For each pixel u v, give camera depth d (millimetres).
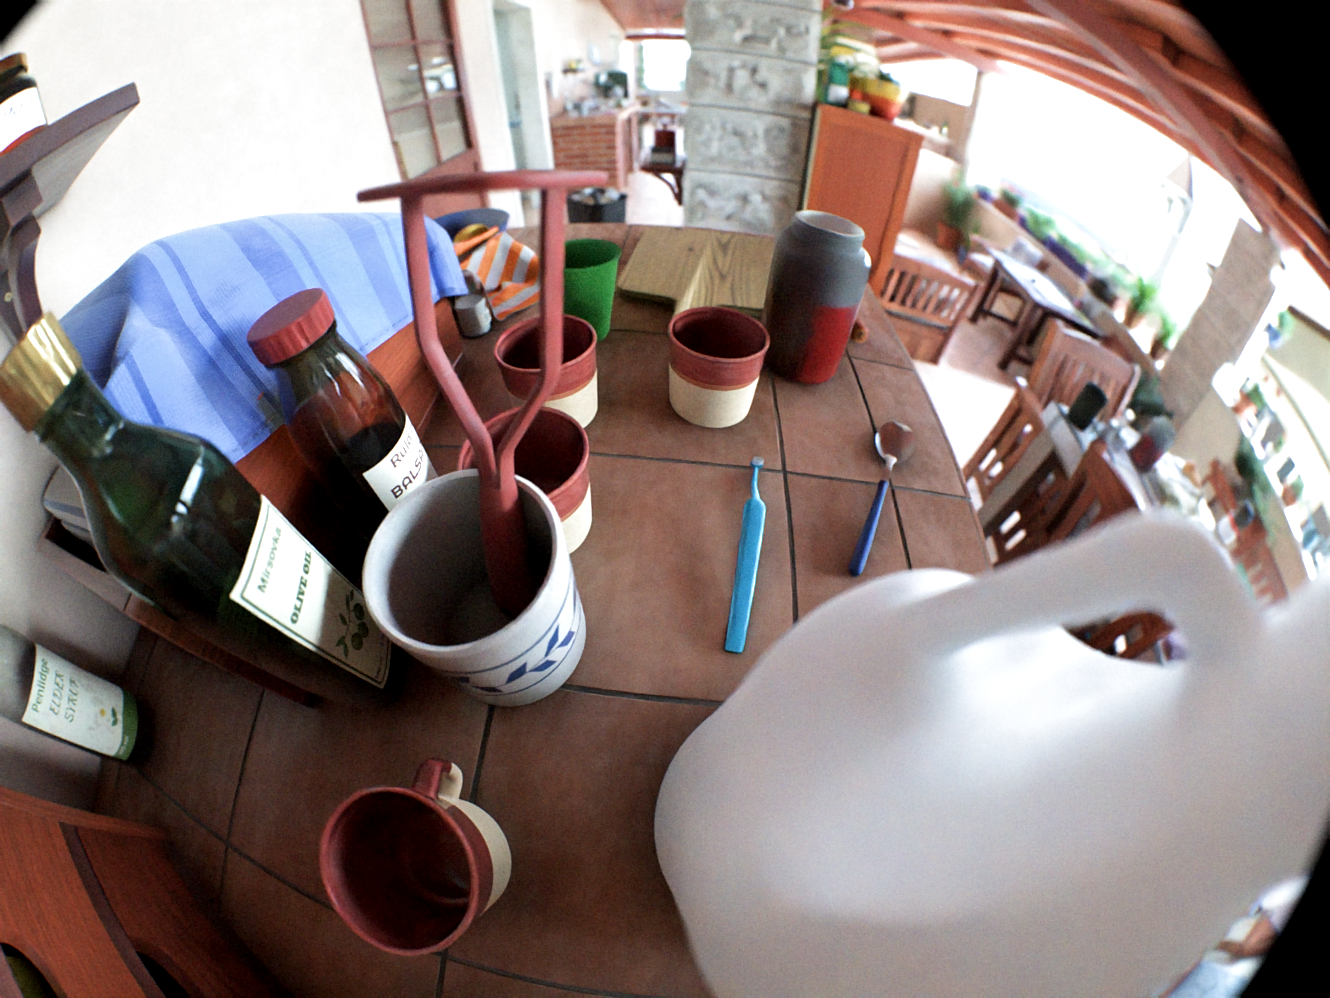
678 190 1442
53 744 163
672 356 364
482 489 217
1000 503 1054
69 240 133
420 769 193
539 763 257
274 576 163
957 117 2911
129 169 161
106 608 264
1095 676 67
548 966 184
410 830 226
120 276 123
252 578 148
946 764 69
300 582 182
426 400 411
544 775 253
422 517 240
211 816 218
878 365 455
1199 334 874
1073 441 716
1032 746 53
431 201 1683
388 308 306
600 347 478
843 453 380
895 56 3600
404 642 182
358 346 277
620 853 225
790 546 333
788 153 1149
